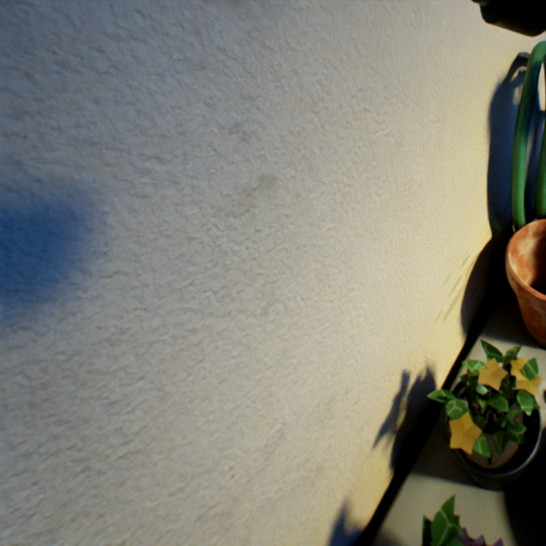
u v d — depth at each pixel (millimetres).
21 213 105
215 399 173
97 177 119
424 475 353
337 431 267
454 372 475
